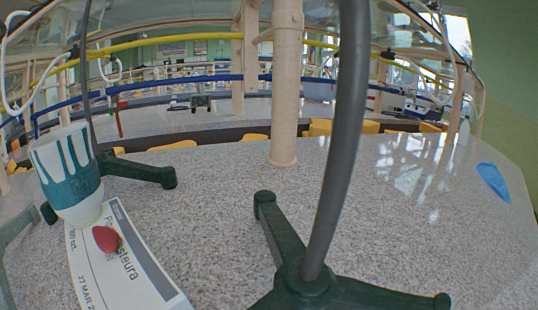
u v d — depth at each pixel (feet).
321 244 0.292
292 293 0.336
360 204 0.931
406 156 1.551
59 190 0.364
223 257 0.654
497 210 0.604
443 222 0.714
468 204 0.793
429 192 0.986
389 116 3.645
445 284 0.396
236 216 0.867
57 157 0.340
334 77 18.211
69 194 0.392
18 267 0.244
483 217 0.626
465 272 0.384
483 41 2.635
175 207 0.907
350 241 0.708
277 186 1.104
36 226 0.565
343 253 0.655
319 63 20.021
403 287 0.466
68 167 0.379
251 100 4.663
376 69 3.392
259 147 1.668
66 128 0.484
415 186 1.065
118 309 0.272
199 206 0.925
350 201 0.959
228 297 0.508
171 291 0.349
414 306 0.291
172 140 2.471
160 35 22.651
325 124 2.362
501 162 1.534
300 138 1.915
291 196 1.013
